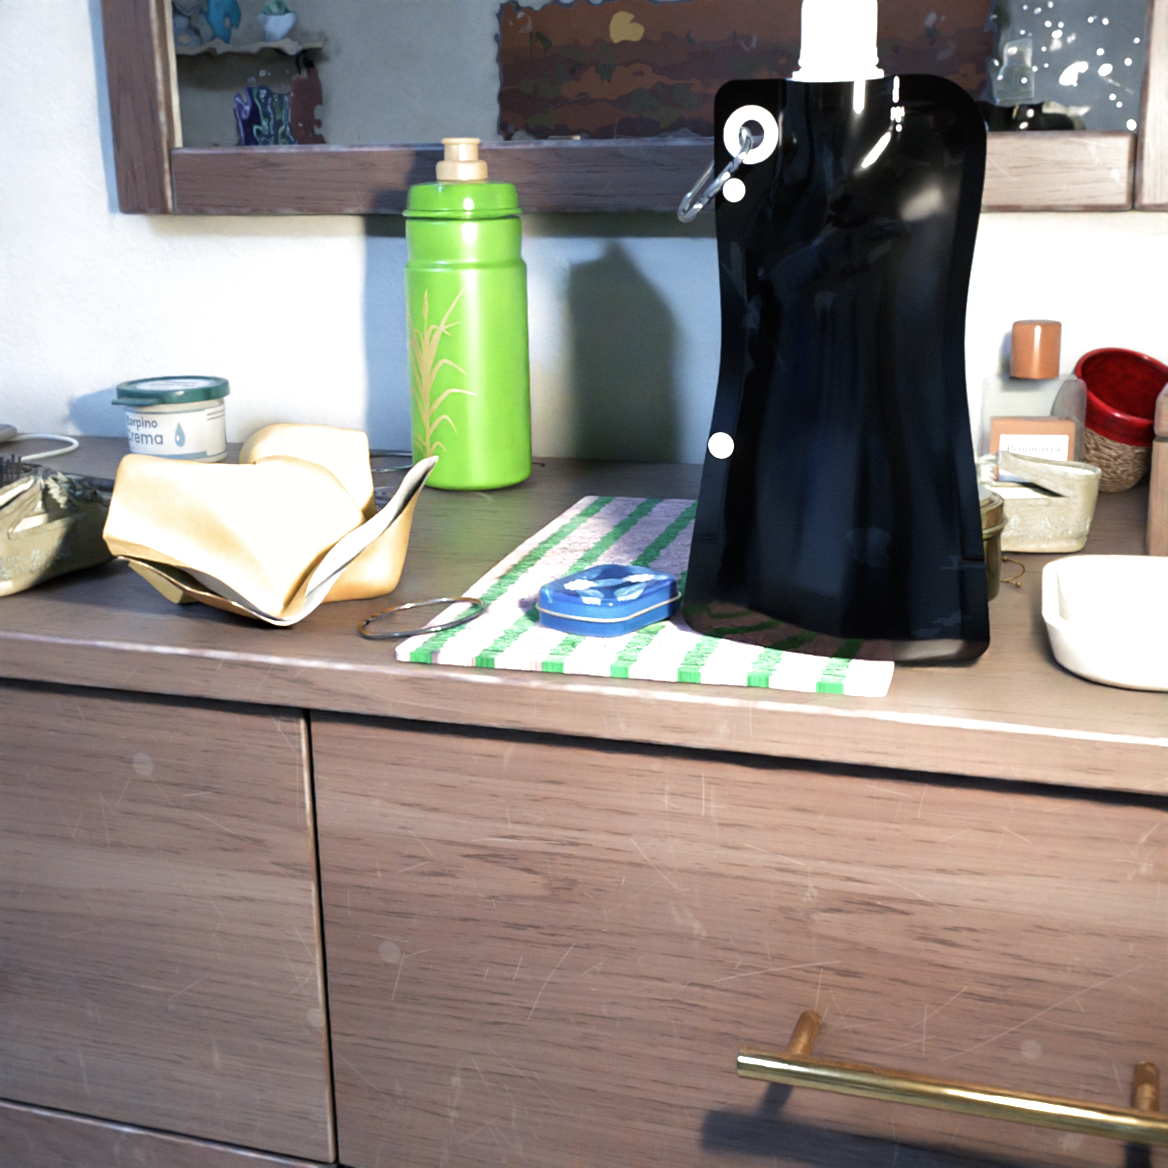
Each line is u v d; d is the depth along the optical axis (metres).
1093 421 0.933
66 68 1.169
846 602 0.649
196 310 1.185
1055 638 0.637
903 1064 0.656
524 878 0.691
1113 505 0.935
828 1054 0.666
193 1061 0.775
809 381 0.635
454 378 0.977
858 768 0.630
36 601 0.780
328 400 1.170
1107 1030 0.625
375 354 1.149
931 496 0.632
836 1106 0.671
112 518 0.757
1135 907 0.609
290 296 1.158
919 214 0.607
